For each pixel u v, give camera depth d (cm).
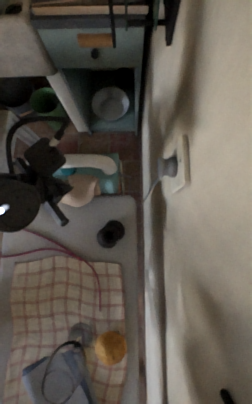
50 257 45.1
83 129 140.1
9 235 46.1
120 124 134.5
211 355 18.8
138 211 134.8
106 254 45.4
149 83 77.1
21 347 41.9
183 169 25.7
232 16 14.3
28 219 21.3
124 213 46.9
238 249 14.1
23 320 42.9
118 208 47.1
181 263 30.5
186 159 25.8
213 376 18.3
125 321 43.1
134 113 135.8
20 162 32.7
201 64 20.8
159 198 53.8
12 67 76.6
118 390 40.7
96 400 40.0
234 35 14.1
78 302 43.6
